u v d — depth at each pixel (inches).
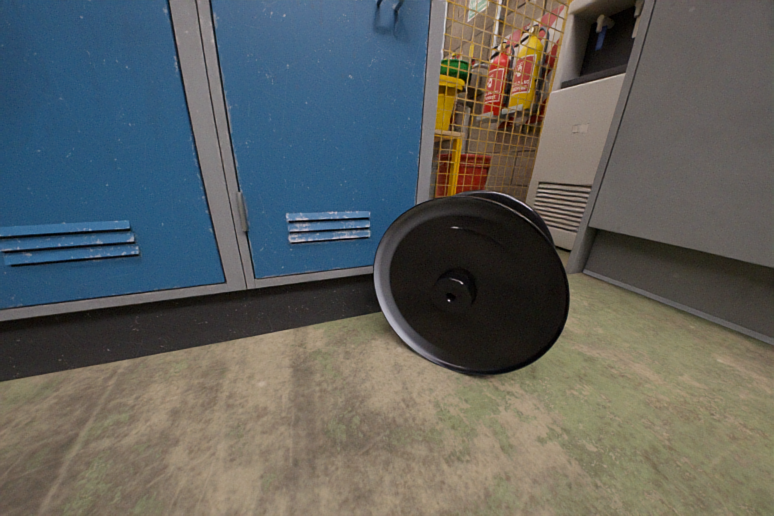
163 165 10.16
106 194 9.72
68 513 6.85
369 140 13.20
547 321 10.51
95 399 10.59
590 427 10.50
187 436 9.45
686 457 9.24
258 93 10.58
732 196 16.05
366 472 8.68
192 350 14.00
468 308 11.38
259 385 12.00
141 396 10.95
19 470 7.69
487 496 8.09
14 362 10.88
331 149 12.62
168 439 9.28
